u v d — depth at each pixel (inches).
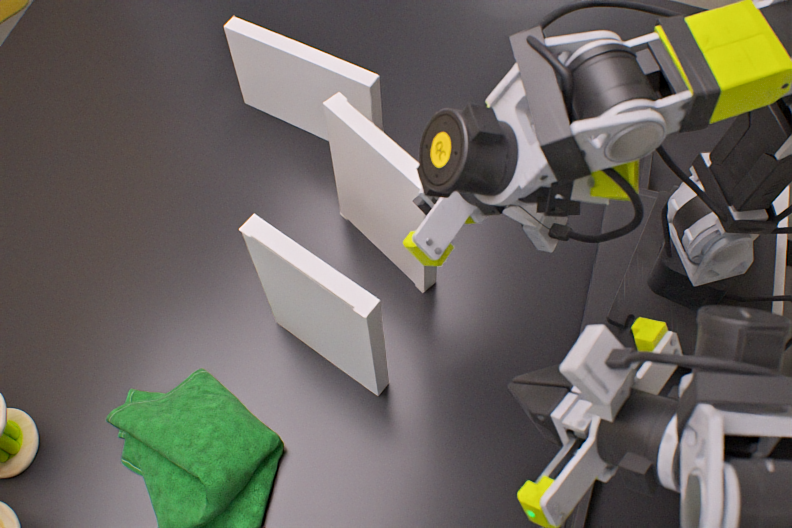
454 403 32.90
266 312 35.03
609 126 19.42
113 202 37.97
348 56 41.86
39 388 33.52
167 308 35.23
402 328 34.52
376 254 36.23
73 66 42.37
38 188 38.53
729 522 14.63
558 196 21.72
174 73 41.74
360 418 32.70
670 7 43.32
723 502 15.04
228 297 35.41
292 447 32.18
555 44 20.66
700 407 16.09
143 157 39.17
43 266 36.40
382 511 30.88
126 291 35.67
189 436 29.97
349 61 41.68
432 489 31.24
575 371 18.41
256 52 36.01
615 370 18.88
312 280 26.95
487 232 36.63
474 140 20.57
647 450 19.11
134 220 37.44
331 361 33.71
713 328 17.65
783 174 24.69
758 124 24.63
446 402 32.93
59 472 31.74
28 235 37.24
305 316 30.97
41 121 40.59
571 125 19.47
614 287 33.57
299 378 33.57
